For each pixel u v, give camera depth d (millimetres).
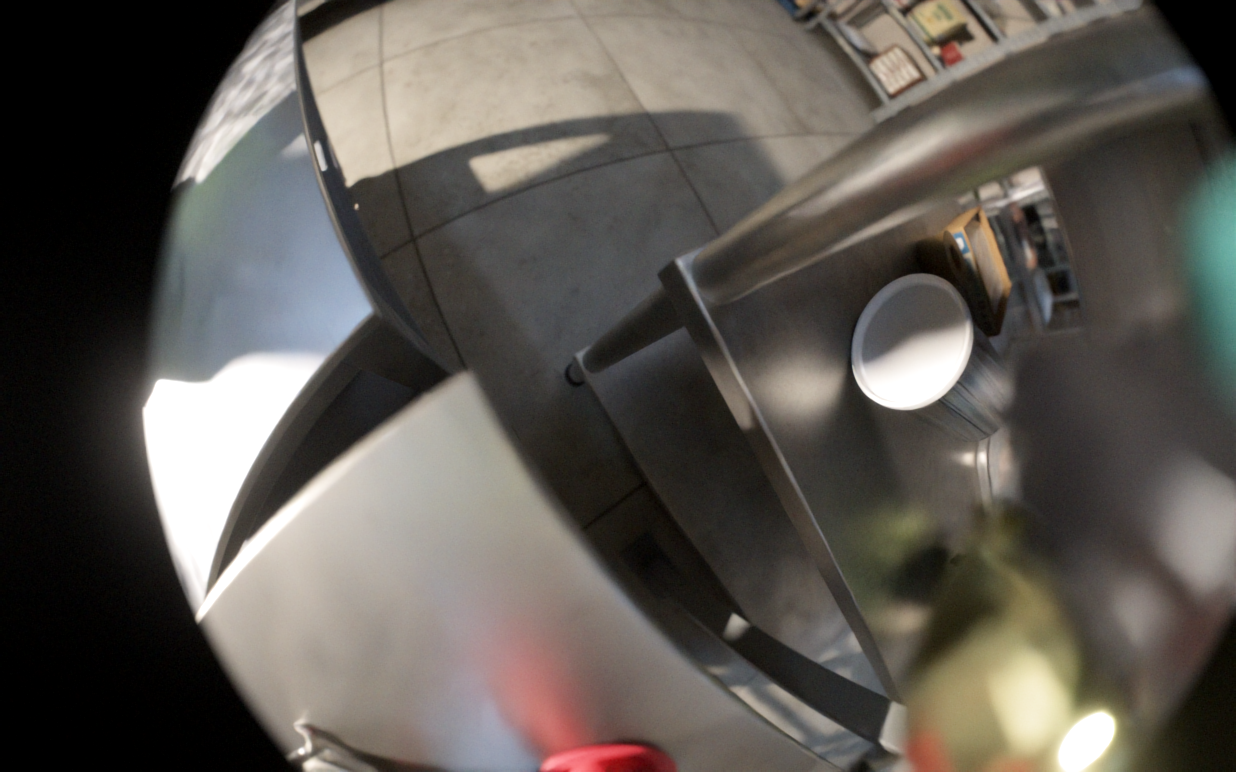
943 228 470
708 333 228
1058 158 63
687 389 601
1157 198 59
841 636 968
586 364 499
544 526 90
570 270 683
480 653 70
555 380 648
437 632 65
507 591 80
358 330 123
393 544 64
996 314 477
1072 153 58
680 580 580
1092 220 99
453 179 554
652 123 823
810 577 696
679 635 698
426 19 447
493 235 602
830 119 1298
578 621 89
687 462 584
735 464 631
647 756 85
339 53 292
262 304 79
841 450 270
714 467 609
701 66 950
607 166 746
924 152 90
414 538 69
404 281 499
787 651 345
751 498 640
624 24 809
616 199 751
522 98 637
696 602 506
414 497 71
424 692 55
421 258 519
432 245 532
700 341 239
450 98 535
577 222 699
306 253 99
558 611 87
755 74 1088
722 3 1095
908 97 1330
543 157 665
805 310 267
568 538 93
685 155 865
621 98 781
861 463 282
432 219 531
